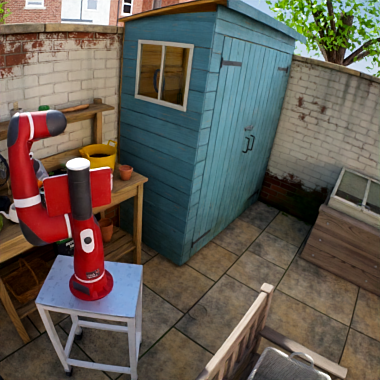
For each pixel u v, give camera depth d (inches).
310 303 87.28
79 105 70.19
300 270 101.62
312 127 115.40
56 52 62.84
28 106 63.28
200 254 104.29
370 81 92.86
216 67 65.90
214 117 74.75
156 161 85.08
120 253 85.00
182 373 63.16
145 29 69.91
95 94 78.93
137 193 79.16
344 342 73.06
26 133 35.09
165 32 66.55
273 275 98.14
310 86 109.33
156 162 85.22
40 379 54.69
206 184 87.11
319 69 104.13
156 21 66.81
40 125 36.50
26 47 55.74
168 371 63.25
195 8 60.63
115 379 59.39
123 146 92.33
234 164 99.38
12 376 53.06
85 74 73.09
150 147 84.98
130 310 44.10
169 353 67.92
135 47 74.34
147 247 104.20
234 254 106.37
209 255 104.36
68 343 57.95
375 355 67.88
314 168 121.36
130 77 79.62
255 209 137.43
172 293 86.43
